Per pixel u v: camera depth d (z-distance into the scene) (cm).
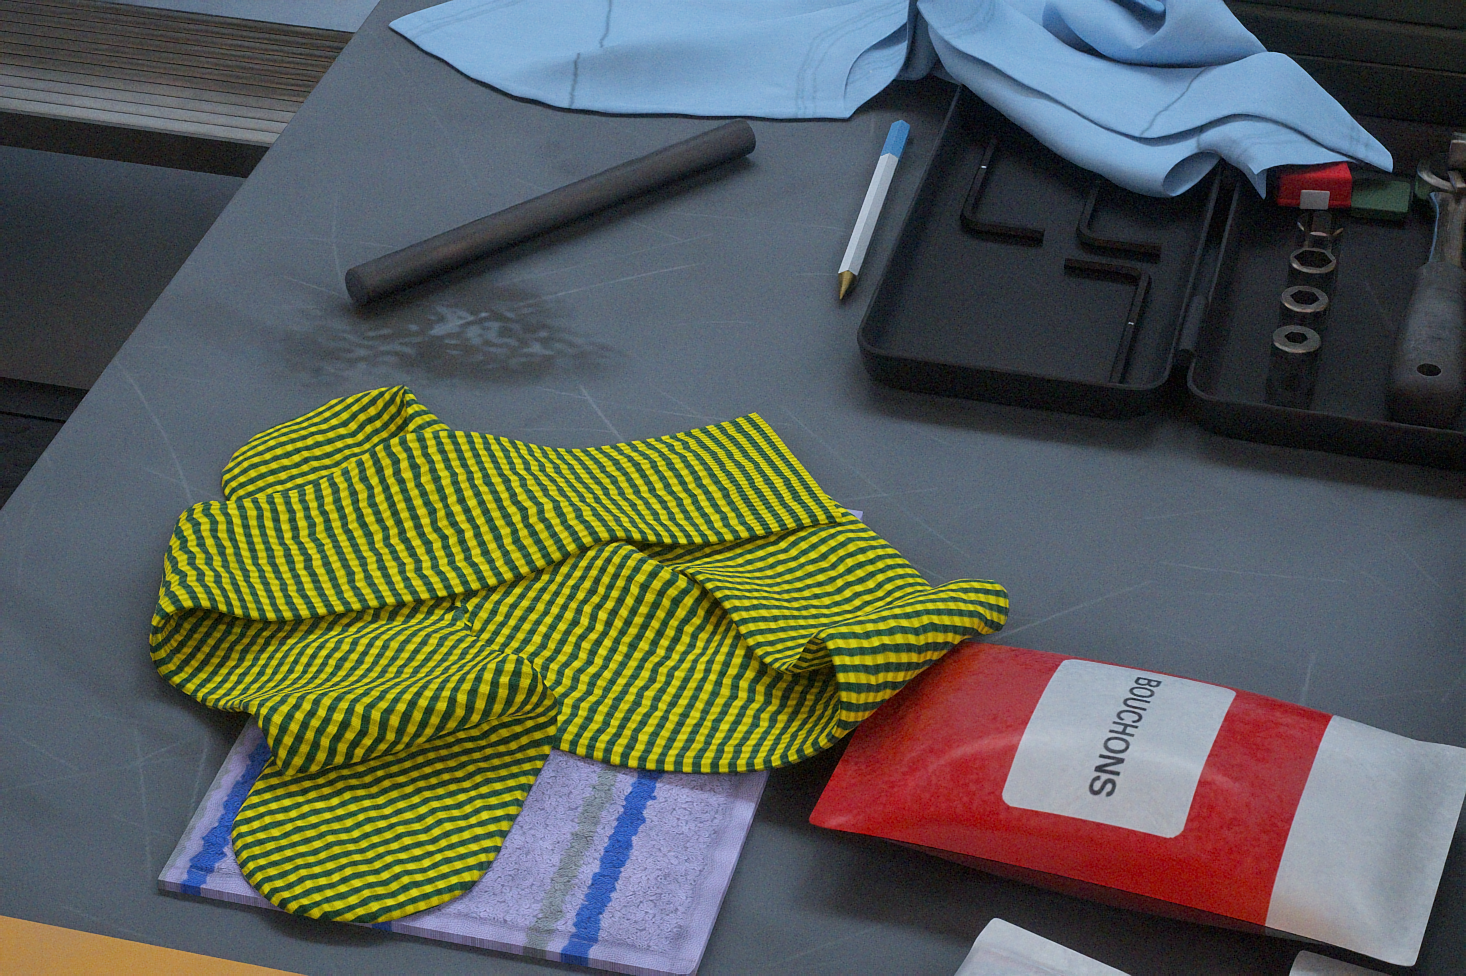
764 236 142.3
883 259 140.9
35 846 109.9
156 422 130.2
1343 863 105.2
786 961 105.9
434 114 150.6
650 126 149.9
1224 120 143.8
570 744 113.4
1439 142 146.4
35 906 107.5
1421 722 116.2
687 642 117.7
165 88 286.4
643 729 114.0
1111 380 131.7
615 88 151.2
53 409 285.7
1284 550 124.3
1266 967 106.0
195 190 319.1
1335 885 104.6
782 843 110.5
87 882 108.5
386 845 108.9
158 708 115.8
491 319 136.5
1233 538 124.9
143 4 350.4
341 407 129.3
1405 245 141.8
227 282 138.6
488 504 122.4
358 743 111.2
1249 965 106.1
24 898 107.8
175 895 108.0
